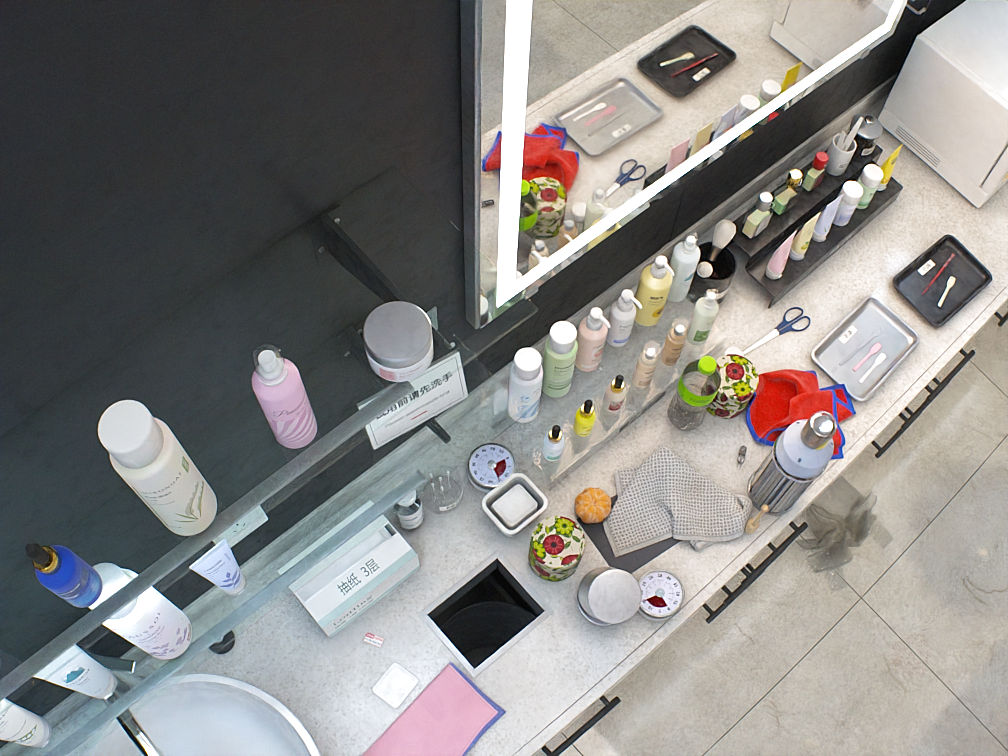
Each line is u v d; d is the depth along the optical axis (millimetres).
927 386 1882
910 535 2538
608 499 1625
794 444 1476
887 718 2316
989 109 1779
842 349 1805
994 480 2615
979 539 2536
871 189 1839
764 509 1549
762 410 1742
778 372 1752
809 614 2436
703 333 1705
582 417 1612
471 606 1936
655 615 1548
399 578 1561
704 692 2342
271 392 785
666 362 1717
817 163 1786
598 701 2326
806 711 2324
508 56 967
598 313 1529
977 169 1900
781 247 1720
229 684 1374
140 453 689
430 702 1499
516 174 1162
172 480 740
